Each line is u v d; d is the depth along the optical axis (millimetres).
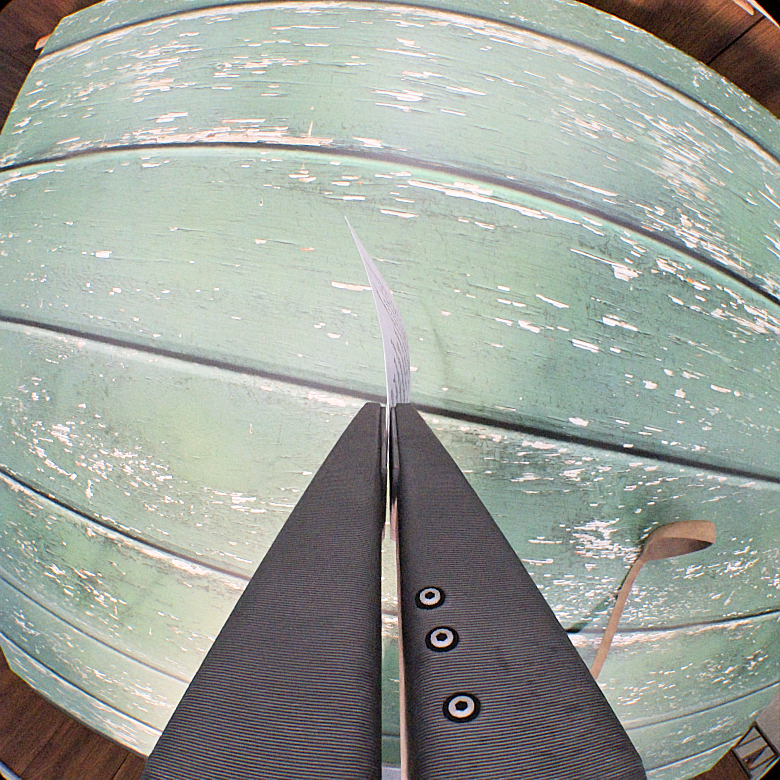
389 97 341
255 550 399
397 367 136
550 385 367
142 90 345
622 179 339
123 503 402
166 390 384
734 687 409
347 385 375
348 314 368
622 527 380
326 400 378
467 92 336
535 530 384
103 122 351
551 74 328
